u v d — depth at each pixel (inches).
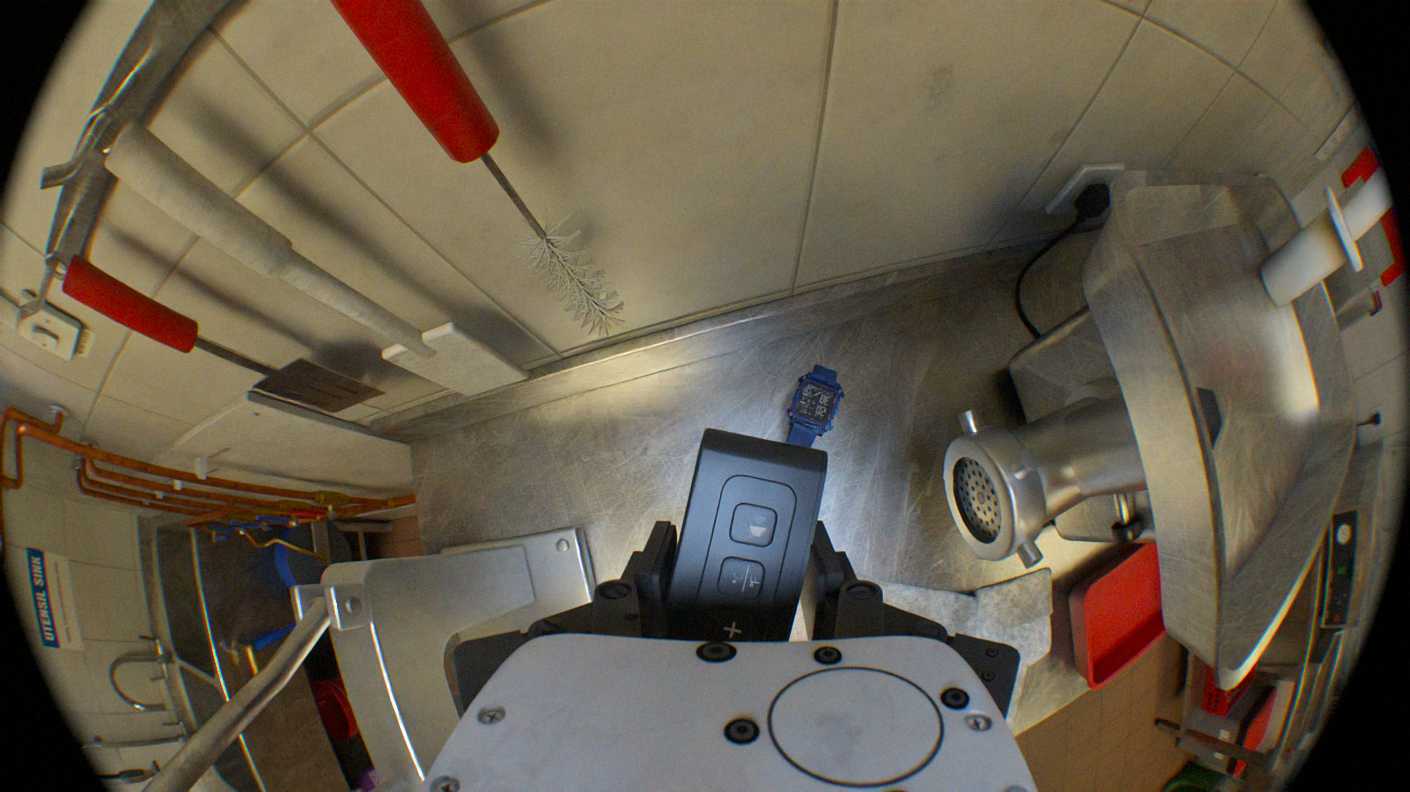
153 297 5.29
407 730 7.39
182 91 2.38
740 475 5.49
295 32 3.18
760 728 2.12
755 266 14.66
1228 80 4.50
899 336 19.59
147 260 4.36
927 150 10.12
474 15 4.58
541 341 15.94
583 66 6.22
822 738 1.98
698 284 14.95
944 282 18.02
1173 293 6.24
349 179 6.45
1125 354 5.71
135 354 6.14
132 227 3.38
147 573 19.87
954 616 15.28
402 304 11.03
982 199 12.93
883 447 18.32
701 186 10.20
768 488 5.42
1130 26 4.69
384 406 17.29
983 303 19.52
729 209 11.35
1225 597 2.76
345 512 30.95
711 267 14.07
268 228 5.15
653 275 13.68
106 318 4.20
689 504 5.46
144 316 4.20
